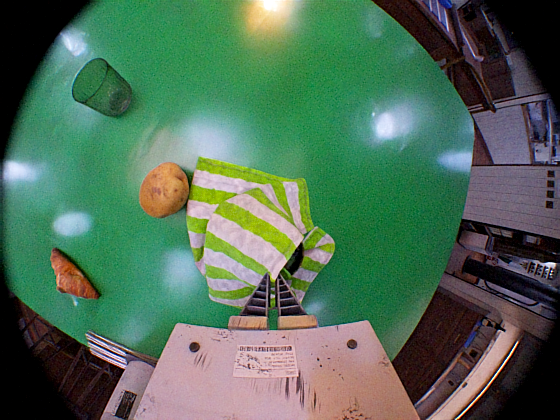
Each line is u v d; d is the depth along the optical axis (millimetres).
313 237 321
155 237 251
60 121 148
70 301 200
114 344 237
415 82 340
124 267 240
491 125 1459
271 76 256
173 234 260
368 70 299
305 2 232
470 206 1511
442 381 1020
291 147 288
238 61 236
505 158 1722
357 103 305
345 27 266
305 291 325
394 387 51
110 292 234
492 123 1415
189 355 67
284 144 284
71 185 183
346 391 54
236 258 192
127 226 233
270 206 226
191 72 219
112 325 240
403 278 427
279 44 246
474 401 540
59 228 181
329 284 354
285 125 279
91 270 217
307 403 50
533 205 731
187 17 185
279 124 276
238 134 262
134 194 230
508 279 1343
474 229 1593
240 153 269
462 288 1348
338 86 289
